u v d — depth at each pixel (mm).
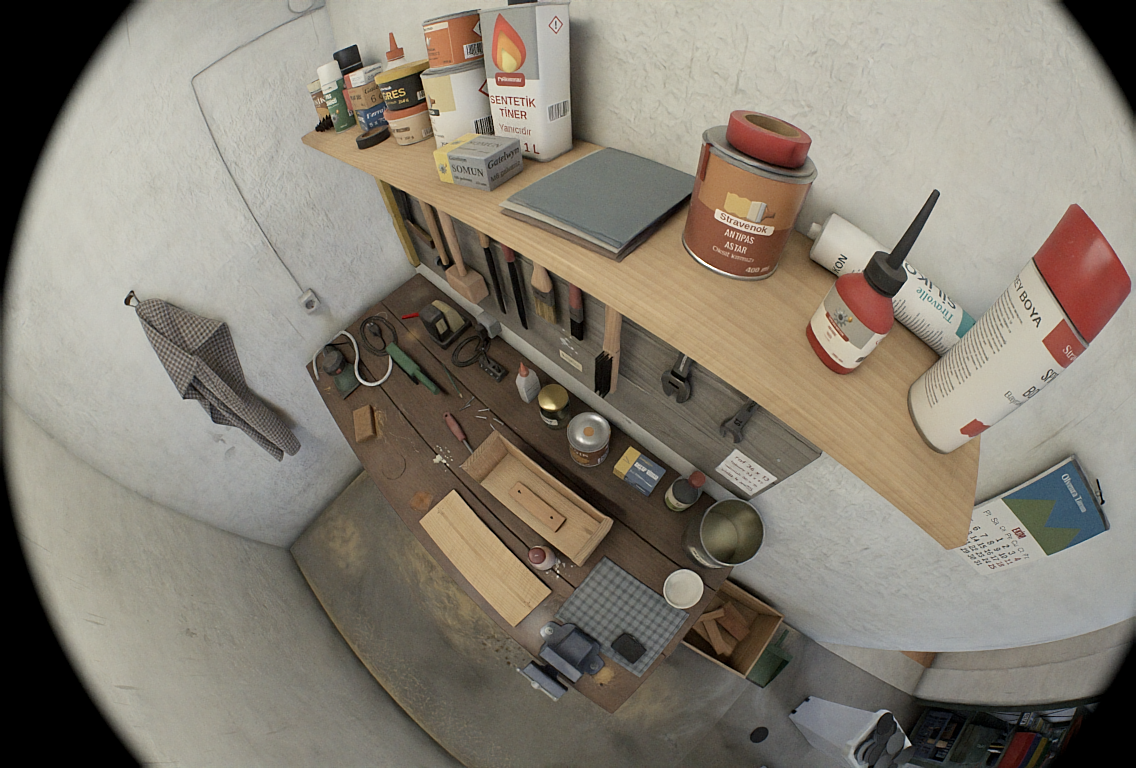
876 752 496
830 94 189
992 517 254
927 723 704
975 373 136
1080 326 57
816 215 281
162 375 565
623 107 330
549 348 888
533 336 905
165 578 435
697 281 256
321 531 1508
